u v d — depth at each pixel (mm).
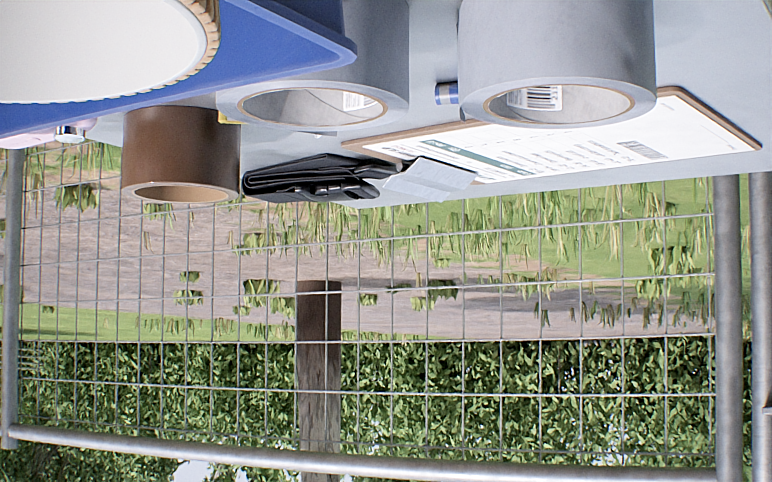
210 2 178
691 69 660
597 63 495
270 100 589
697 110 746
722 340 1970
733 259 1974
